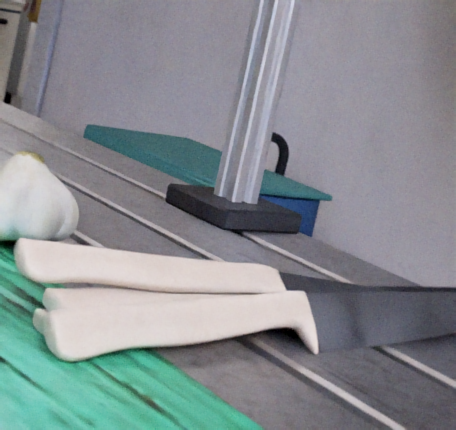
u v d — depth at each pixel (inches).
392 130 45.37
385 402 12.37
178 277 13.16
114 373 11.27
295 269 18.80
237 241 20.24
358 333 14.44
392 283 19.40
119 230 18.91
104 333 11.58
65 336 11.23
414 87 44.63
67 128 68.79
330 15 49.44
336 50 48.82
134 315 11.98
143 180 25.34
